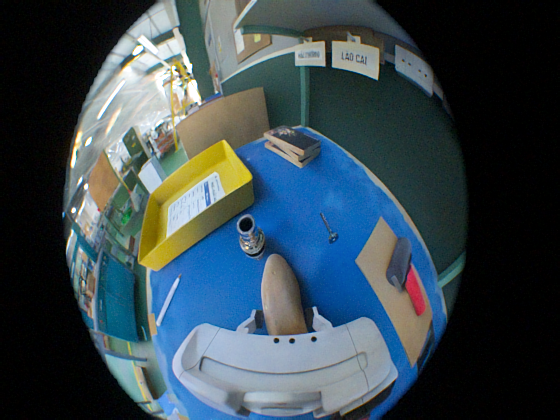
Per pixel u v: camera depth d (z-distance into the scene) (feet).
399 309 0.300
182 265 0.726
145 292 2.778
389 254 0.526
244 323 0.373
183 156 8.717
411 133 0.370
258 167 1.194
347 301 0.488
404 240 0.416
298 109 1.753
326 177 1.007
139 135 7.182
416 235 0.493
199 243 0.814
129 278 2.457
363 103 0.750
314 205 0.863
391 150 0.681
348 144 1.220
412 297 0.249
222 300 0.593
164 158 10.541
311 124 1.671
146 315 2.238
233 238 0.806
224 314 0.548
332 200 0.864
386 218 0.684
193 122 1.750
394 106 0.428
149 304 0.531
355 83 0.693
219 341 0.259
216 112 1.877
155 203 1.046
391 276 0.409
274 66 1.588
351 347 0.171
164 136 10.178
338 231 0.724
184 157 8.502
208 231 0.819
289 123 2.172
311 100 1.407
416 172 0.448
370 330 0.183
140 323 1.941
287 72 1.449
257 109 2.214
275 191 0.985
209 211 0.721
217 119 1.963
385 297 0.398
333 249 0.668
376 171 0.969
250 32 0.554
